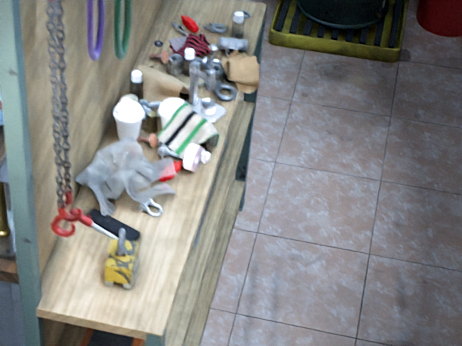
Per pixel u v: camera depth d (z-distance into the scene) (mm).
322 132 4212
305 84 4433
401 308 3561
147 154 2834
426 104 4320
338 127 4231
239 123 3480
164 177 2734
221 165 3337
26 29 2052
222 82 3047
